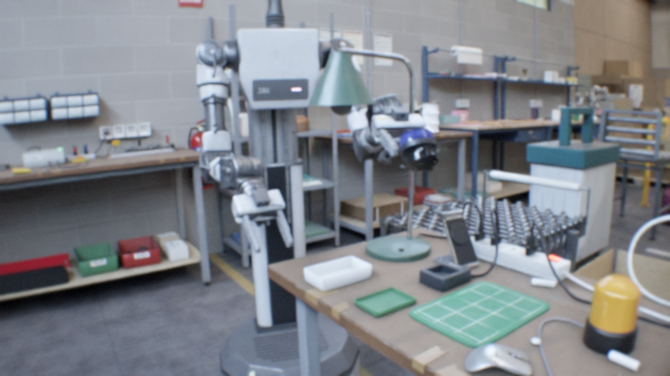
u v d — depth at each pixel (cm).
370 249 112.9
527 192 536.0
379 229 399.2
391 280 97.0
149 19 291.5
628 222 388.1
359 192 418.8
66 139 272.4
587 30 1144.8
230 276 296.5
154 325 226.8
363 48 398.4
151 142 306.1
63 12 257.8
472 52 447.6
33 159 229.6
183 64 310.7
